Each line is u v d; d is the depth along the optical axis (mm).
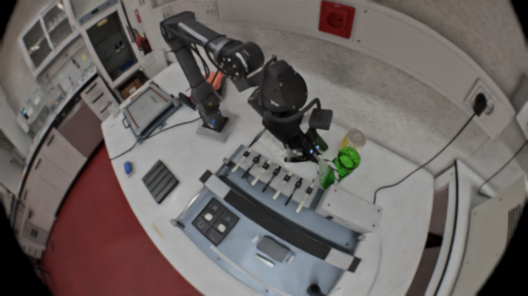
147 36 1156
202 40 264
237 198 364
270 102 230
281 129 280
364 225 279
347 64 425
